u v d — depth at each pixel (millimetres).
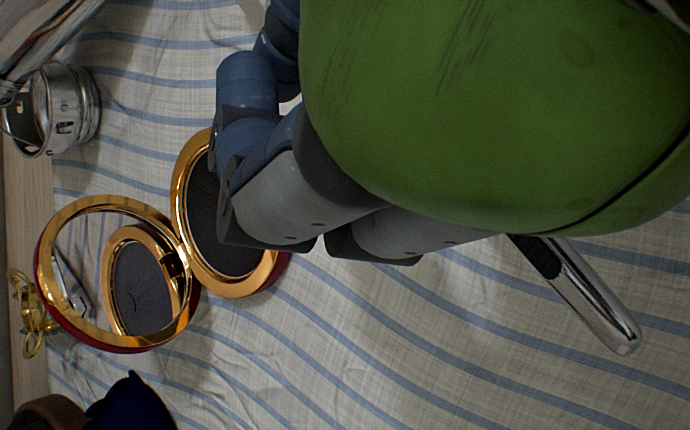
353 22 71
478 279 245
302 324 306
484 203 70
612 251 213
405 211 119
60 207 435
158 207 366
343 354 292
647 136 60
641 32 55
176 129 348
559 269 185
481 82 62
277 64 192
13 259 494
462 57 62
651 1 51
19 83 349
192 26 331
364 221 134
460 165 68
